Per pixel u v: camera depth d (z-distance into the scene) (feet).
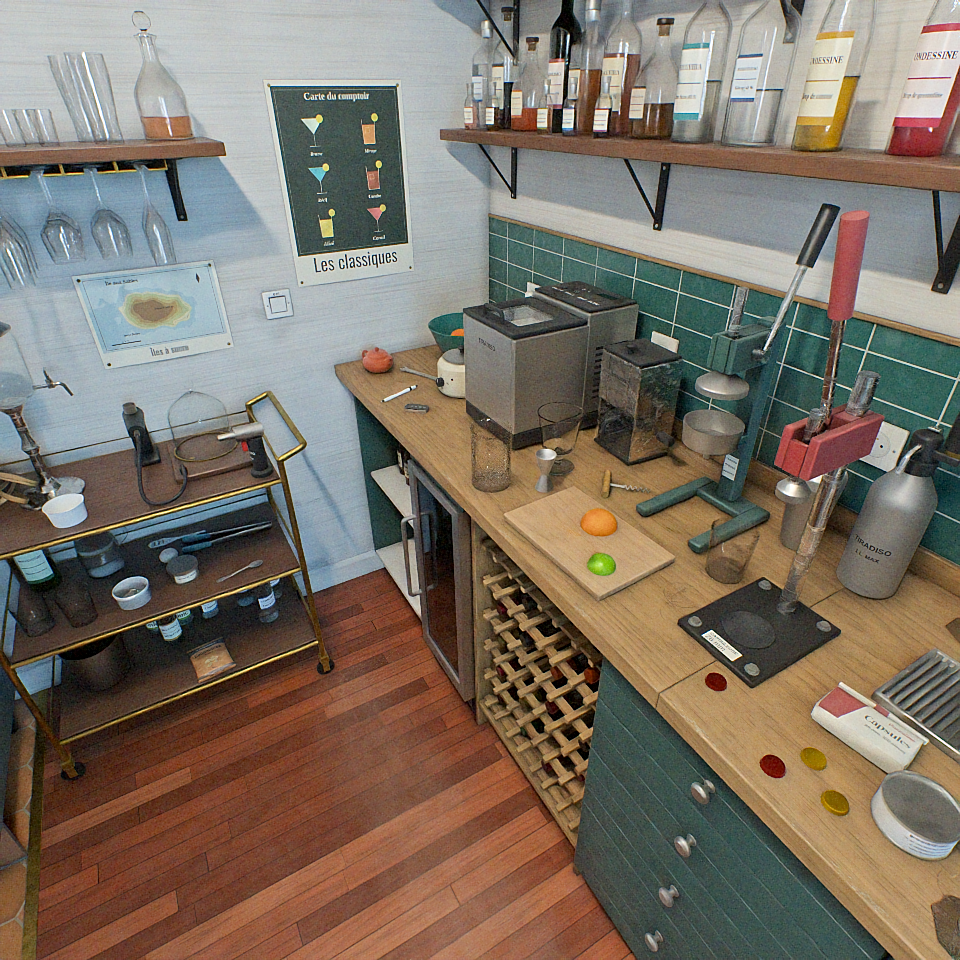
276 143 5.274
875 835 2.316
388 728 6.068
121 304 5.248
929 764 2.558
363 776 5.641
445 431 5.156
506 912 4.688
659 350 4.416
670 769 3.140
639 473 4.551
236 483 5.224
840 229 2.027
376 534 7.744
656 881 3.605
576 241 5.439
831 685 2.904
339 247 5.946
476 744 5.908
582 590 3.480
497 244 6.589
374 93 5.476
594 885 4.444
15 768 5.745
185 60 4.719
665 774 3.200
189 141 4.414
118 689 5.870
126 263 5.140
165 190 5.040
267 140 5.240
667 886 3.506
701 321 4.468
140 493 4.949
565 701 4.457
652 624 3.251
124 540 6.240
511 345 4.387
